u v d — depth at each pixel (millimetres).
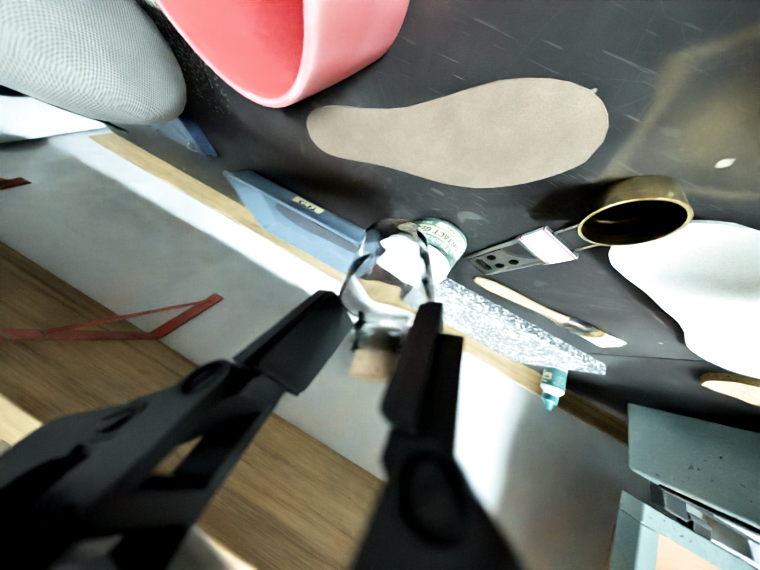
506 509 364
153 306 396
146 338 344
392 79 138
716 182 106
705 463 250
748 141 91
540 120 116
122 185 513
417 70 127
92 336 270
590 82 99
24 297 276
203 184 531
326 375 405
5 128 467
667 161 108
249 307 436
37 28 101
